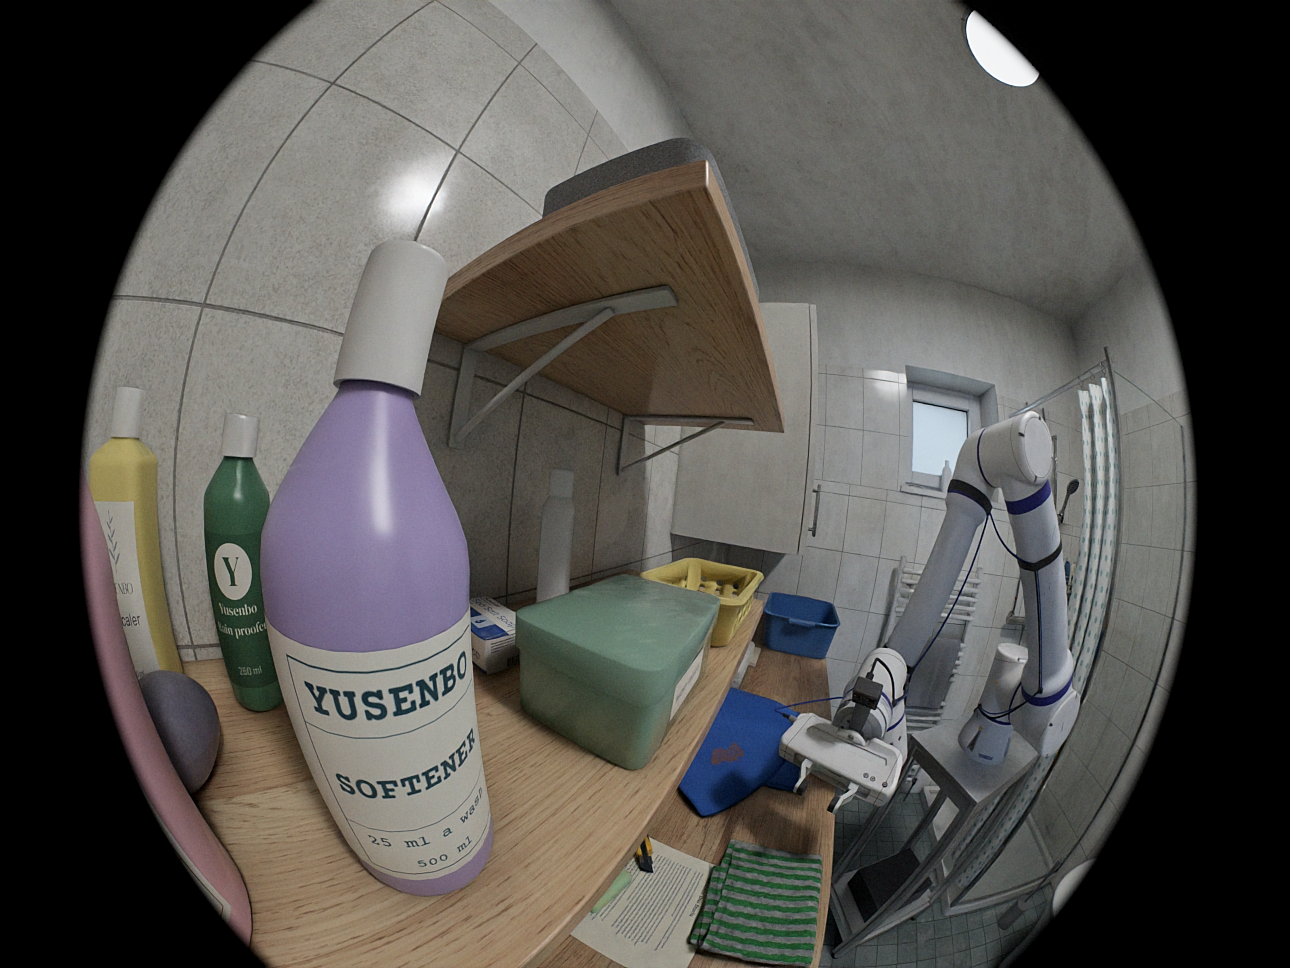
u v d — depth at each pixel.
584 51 0.283
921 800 0.896
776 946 0.151
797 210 1.061
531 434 0.422
